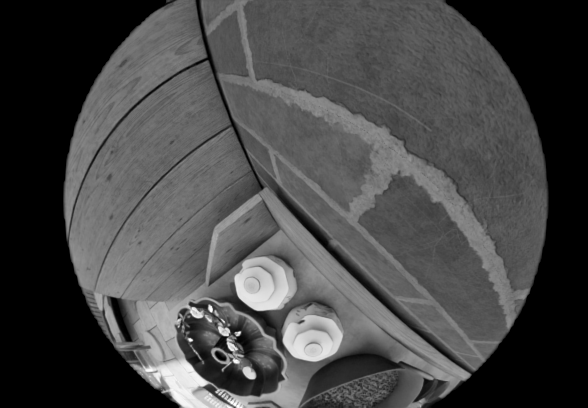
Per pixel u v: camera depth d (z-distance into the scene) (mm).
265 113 111
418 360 150
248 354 192
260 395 93
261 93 93
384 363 131
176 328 150
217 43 76
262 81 81
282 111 91
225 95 161
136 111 74
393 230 78
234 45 66
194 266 370
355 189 86
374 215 86
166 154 150
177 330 149
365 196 82
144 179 136
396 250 86
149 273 219
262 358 201
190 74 102
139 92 61
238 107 152
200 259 375
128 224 133
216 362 163
